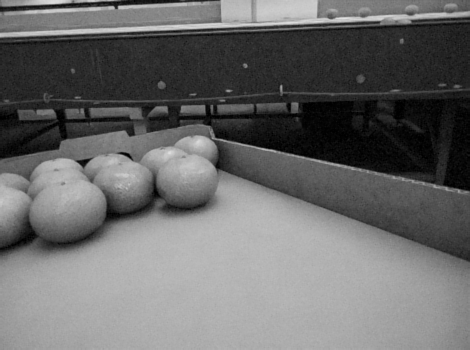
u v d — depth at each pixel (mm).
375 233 276
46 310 229
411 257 238
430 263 229
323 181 332
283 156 378
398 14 2004
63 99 1454
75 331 206
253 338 183
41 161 464
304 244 272
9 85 1449
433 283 209
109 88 1425
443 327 175
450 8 1871
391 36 1287
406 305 194
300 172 359
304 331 184
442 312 185
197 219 345
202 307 213
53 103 1463
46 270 281
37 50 1392
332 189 323
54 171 382
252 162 436
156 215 368
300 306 203
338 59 1327
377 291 208
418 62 1312
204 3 6708
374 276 222
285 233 294
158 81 1402
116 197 354
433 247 248
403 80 1337
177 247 293
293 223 311
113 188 354
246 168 452
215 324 197
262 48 1332
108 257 290
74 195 310
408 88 1346
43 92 1450
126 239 320
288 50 1328
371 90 1358
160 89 1412
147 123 1529
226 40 1331
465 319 179
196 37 1335
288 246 272
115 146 513
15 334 209
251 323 194
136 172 366
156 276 253
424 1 1972
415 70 1322
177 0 2528
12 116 4721
